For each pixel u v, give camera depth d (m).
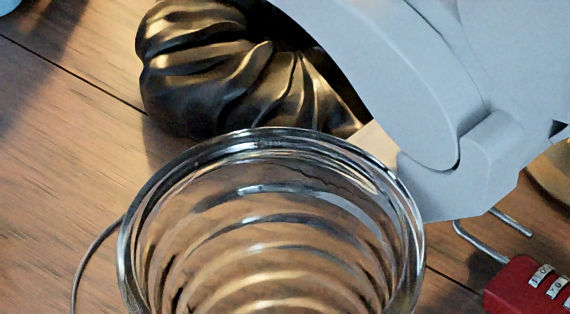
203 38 0.545
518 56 0.347
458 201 0.404
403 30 0.381
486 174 0.379
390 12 0.383
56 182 0.533
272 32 0.574
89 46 0.574
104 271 0.508
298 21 0.418
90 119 0.551
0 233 0.520
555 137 0.387
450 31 0.377
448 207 0.412
